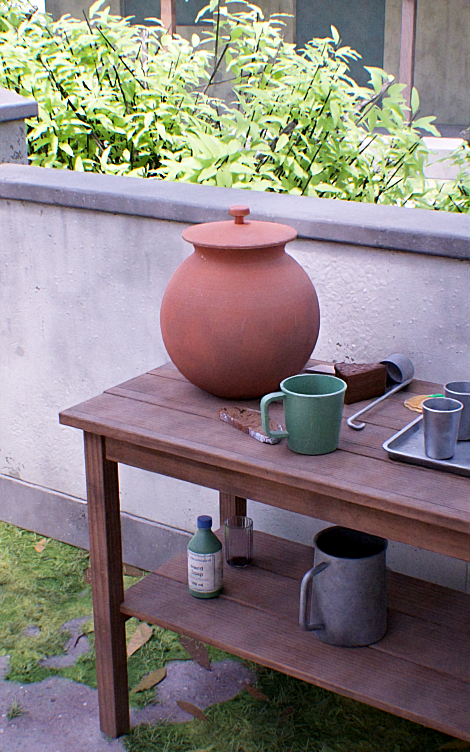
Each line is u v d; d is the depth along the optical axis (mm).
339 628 2299
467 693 2161
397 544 2763
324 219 2607
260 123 4867
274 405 2355
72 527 3400
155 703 2690
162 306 2359
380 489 1969
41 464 3411
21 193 3119
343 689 2186
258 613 2439
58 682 2774
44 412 3340
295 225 2651
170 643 2930
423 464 2049
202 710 2663
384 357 2637
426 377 2590
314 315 2331
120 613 2488
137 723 2619
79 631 2988
